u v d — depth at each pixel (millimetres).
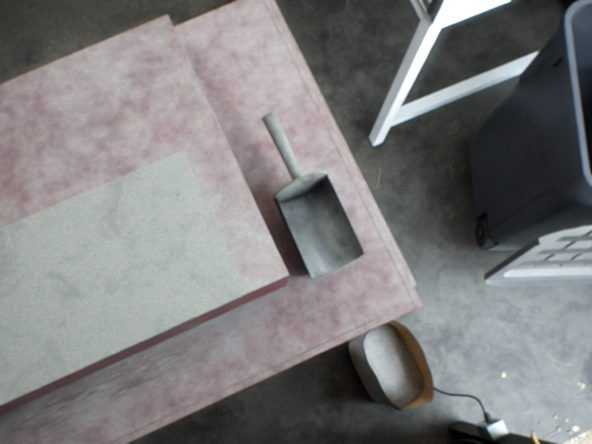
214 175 814
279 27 960
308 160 923
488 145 2248
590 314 2352
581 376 2312
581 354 2326
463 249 2394
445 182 2441
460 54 2535
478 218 2398
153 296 786
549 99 1733
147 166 816
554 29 2557
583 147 1550
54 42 2540
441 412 2288
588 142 2360
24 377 768
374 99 2500
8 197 808
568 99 1600
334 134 930
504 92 2507
